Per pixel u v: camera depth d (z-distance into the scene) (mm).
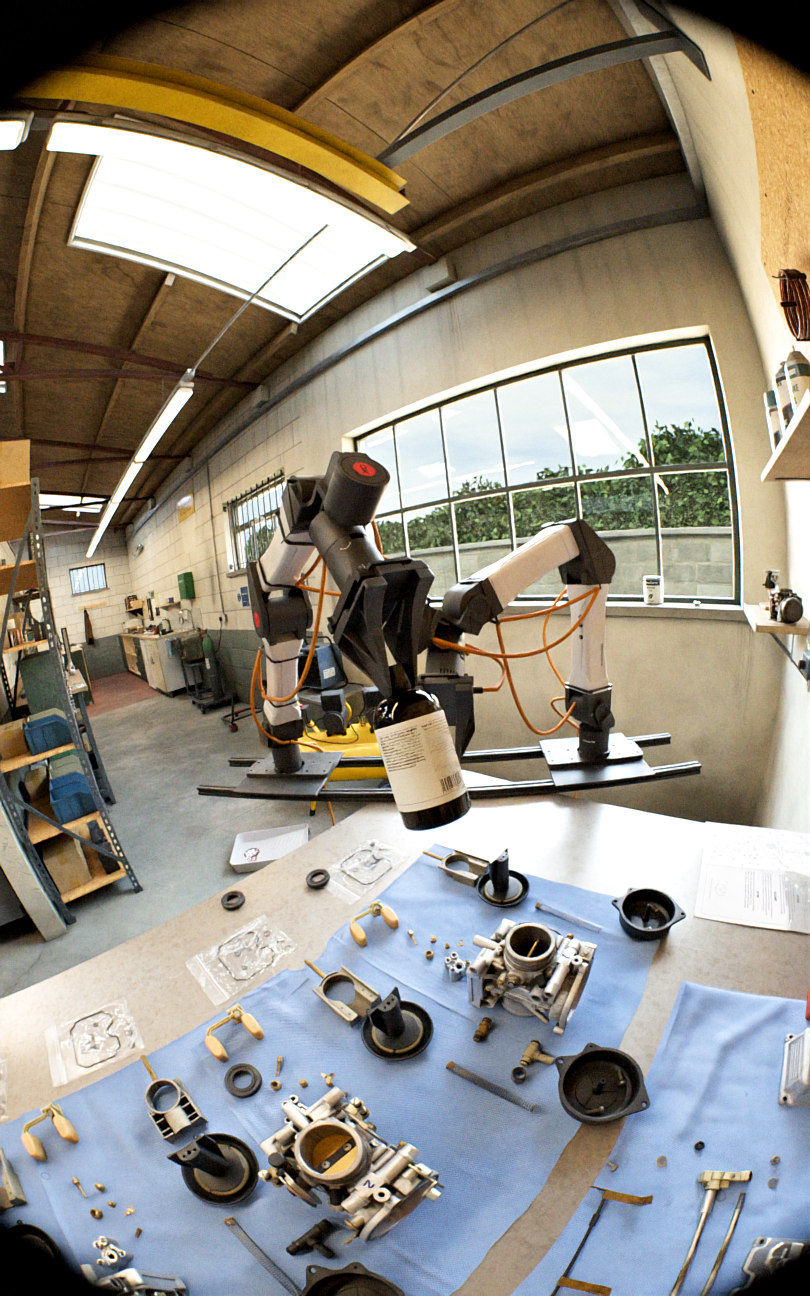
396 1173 127
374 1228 92
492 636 2278
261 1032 287
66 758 1805
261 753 3218
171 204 1063
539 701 2180
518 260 1475
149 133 338
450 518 2404
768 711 1404
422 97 647
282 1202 124
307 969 387
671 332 1252
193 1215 90
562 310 1498
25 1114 108
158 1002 311
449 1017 319
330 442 2734
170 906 1491
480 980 310
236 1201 113
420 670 2694
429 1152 180
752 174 295
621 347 1468
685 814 1747
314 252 1715
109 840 1765
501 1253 84
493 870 477
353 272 1939
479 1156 172
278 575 586
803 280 315
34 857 1165
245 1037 288
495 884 486
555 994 259
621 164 871
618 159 798
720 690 1541
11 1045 176
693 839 512
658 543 1687
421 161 1037
